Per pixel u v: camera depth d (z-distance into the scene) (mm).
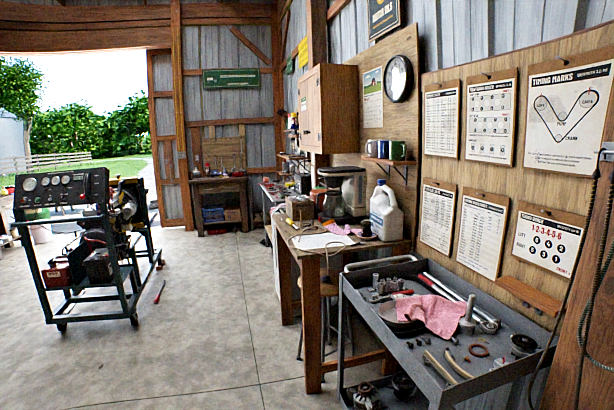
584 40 643
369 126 1902
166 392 1604
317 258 1440
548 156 762
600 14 648
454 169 1188
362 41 1960
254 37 4532
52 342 1975
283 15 4142
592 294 546
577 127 674
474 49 1052
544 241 795
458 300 1127
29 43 3604
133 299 2300
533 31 807
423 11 1300
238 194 5014
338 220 1838
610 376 557
